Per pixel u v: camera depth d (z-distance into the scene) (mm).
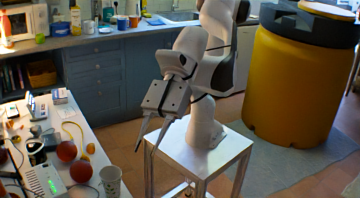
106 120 2590
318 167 2233
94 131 2519
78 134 1259
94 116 2422
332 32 1929
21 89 2073
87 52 2140
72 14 2002
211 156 1280
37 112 1356
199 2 1061
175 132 1429
